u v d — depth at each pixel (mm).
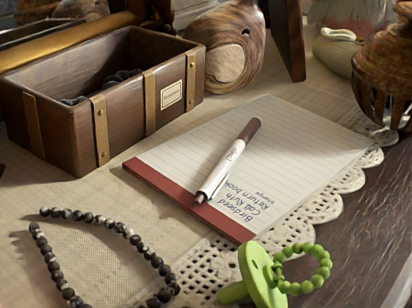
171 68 416
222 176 361
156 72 400
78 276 286
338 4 597
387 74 407
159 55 483
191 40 469
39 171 375
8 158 388
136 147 410
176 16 648
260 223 327
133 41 495
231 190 357
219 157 393
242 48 479
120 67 499
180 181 364
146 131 416
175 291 273
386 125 462
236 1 481
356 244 321
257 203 345
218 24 460
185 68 434
